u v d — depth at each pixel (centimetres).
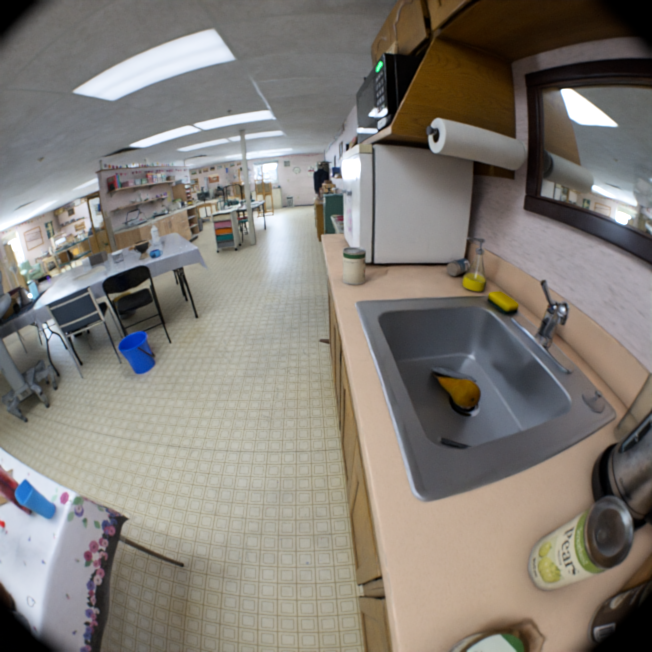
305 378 177.6
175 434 133.7
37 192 271.3
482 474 27.8
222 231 458.1
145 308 284.9
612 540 6.9
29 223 502.6
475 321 70.6
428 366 72.9
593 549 7.6
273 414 150.6
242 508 98.3
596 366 39.2
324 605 59.0
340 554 79.4
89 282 171.0
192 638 37.5
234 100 222.1
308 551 81.1
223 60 122.3
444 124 48.0
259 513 96.7
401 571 18.9
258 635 45.1
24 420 110.3
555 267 54.6
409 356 75.5
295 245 481.2
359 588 65.0
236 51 112.3
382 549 22.1
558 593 8.9
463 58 44.2
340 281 87.3
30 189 227.1
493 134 48.6
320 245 472.8
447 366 72.1
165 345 215.1
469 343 73.9
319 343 212.2
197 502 98.3
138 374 179.7
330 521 93.6
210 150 557.3
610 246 33.8
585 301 44.4
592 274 41.1
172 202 579.8
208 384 172.9
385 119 65.8
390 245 94.2
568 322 49.6
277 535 87.5
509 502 23.2
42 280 219.5
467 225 90.2
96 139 193.5
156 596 50.9
